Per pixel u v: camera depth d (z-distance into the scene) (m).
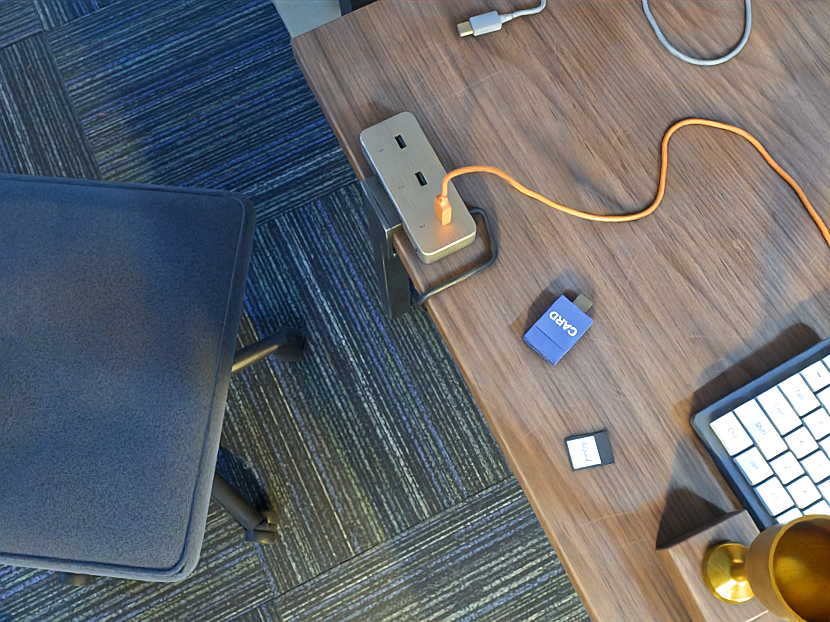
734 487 0.564
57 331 0.929
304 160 1.504
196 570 1.279
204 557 1.285
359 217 1.462
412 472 1.313
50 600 1.274
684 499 0.569
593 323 0.613
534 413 0.593
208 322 0.920
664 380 0.597
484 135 0.668
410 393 1.355
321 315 1.406
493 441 1.323
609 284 0.622
